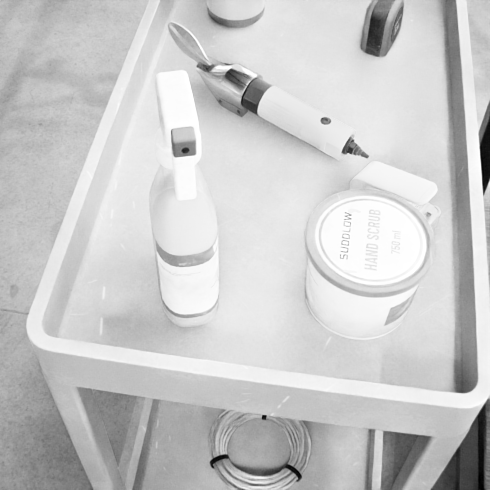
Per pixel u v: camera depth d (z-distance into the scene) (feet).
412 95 3.155
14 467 4.697
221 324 2.439
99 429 2.824
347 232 2.297
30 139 6.523
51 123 6.652
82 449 2.854
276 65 3.248
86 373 2.233
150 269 2.565
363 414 2.185
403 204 2.370
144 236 2.652
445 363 2.370
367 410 2.162
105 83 6.999
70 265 2.444
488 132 4.730
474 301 2.311
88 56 7.242
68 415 2.610
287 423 4.372
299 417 2.258
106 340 2.389
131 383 2.240
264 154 2.915
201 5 3.509
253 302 2.495
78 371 2.231
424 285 2.555
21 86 6.954
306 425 4.461
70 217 2.461
